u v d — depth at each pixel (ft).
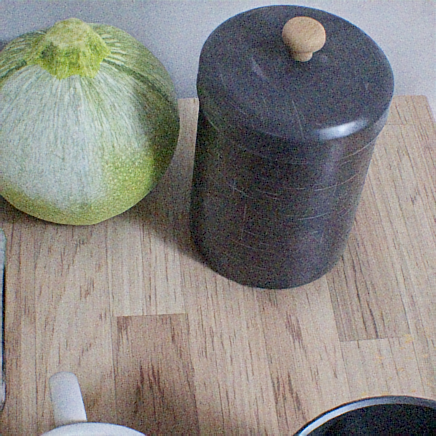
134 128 1.701
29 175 1.688
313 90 1.542
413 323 1.821
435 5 2.091
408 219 1.976
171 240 1.896
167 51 2.117
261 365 1.741
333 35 1.631
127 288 1.820
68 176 1.679
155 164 1.766
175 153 2.036
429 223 1.974
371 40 1.649
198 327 1.780
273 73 1.555
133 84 1.709
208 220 1.777
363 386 1.729
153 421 1.655
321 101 1.533
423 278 1.887
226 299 1.822
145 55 1.789
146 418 1.658
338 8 2.072
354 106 1.539
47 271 1.828
